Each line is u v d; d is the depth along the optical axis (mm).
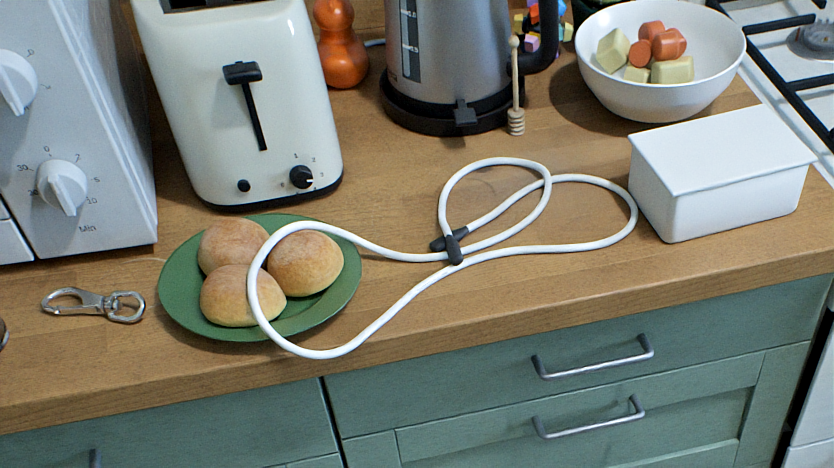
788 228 969
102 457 943
